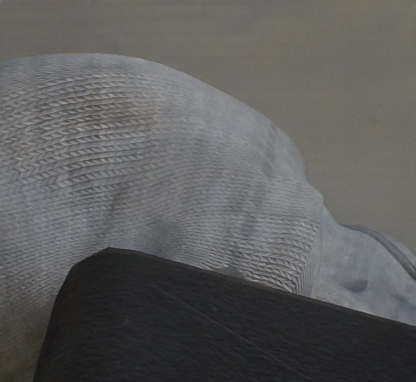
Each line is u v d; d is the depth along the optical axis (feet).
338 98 0.679
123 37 0.699
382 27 0.675
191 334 0.168
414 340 0.193
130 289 0.177
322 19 0.681
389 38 0.675
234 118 0.486
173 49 0.694
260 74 0.686
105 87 0.466
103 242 0.454
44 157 0.463
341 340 0.183
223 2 0.689
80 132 0.464
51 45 0.705
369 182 0.676
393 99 0.674
